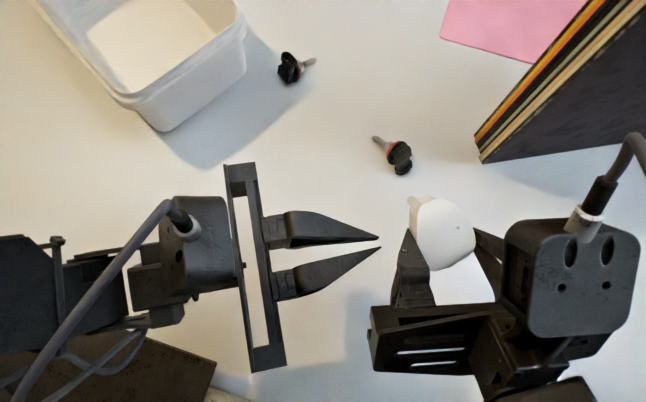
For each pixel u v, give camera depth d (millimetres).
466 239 321
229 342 452
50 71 544
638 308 467
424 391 440
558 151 510
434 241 317
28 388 157
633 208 500
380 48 559
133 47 553
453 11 574
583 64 315
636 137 137
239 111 531
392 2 581
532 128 419
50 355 153
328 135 523
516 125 419
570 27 322
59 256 242
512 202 500
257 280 471
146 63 547
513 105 420
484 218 494
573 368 448
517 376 205
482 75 549
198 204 201
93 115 527
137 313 460
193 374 400
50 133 519
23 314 219
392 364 254
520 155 500
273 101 535
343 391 440
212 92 516
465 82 546
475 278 474
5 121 523
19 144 515
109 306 273
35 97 533
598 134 471
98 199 496
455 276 475
